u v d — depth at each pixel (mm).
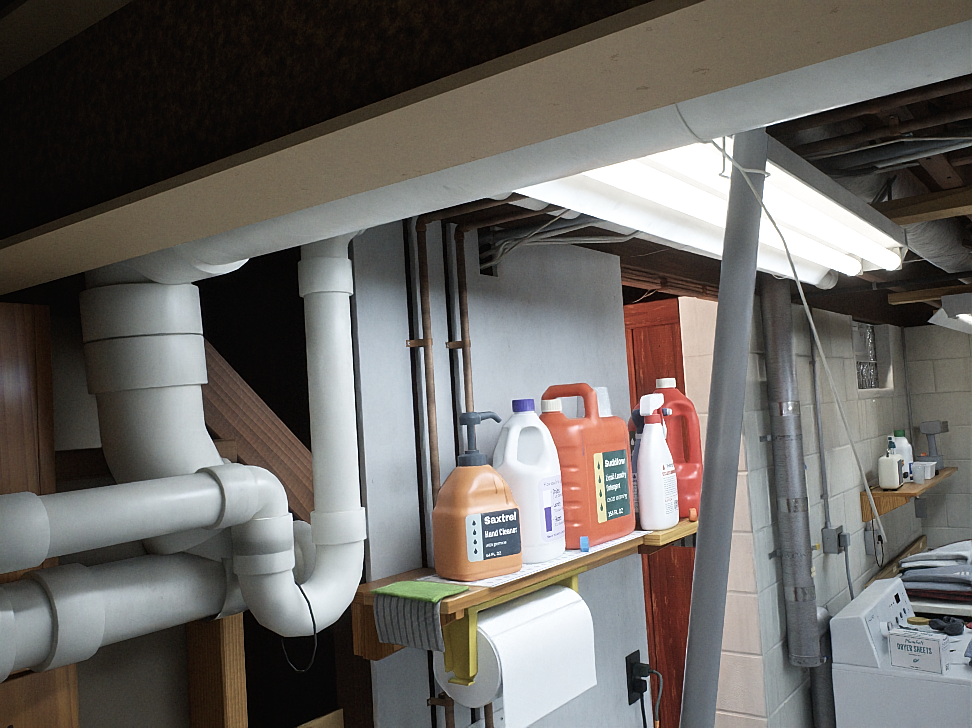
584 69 404
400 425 1460
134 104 672
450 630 1308
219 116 607
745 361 653
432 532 1504
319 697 1634
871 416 4298
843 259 1649
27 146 776
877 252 1556
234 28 598
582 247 2029
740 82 434
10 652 820
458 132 483
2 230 804
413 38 498
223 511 938
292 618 1006
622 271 2227
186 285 998
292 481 1312
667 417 1903
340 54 534
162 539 989
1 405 951
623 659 2023
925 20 374
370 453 1396
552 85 422
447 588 1244
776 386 2924
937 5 360
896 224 1676
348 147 498
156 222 646
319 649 1634
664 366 3006
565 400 1907
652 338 3034
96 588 899
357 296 1402
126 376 952
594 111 463
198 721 1187
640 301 3220
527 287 1819
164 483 899
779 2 348
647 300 3270
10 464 954
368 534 1378
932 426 4779
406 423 1473
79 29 717
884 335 4816
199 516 918
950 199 1572
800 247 1430
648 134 596
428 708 1458
